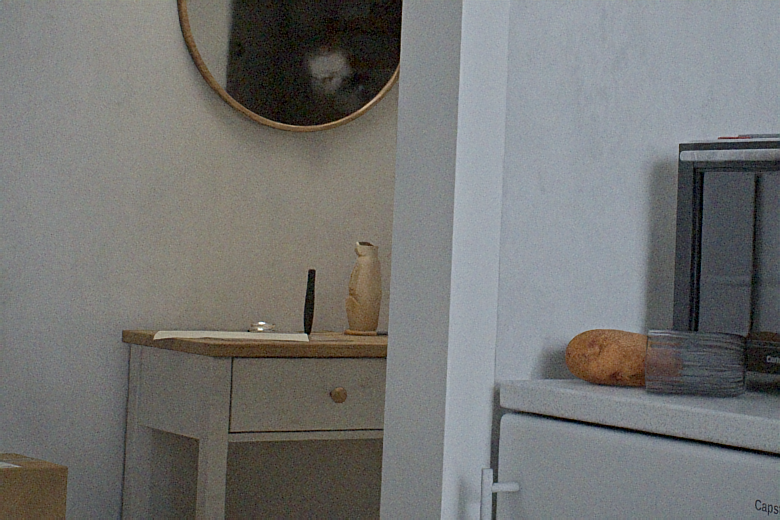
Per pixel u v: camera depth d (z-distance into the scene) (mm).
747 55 2438
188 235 3941
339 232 4125
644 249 2343
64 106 3811
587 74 2307
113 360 3848
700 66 2398
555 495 2069
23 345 3752
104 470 3831
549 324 2267
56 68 3804
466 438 2183
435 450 2183
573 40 2297
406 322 2252
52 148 3795
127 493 3808
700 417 1889
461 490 2178
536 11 2271
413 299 2242
